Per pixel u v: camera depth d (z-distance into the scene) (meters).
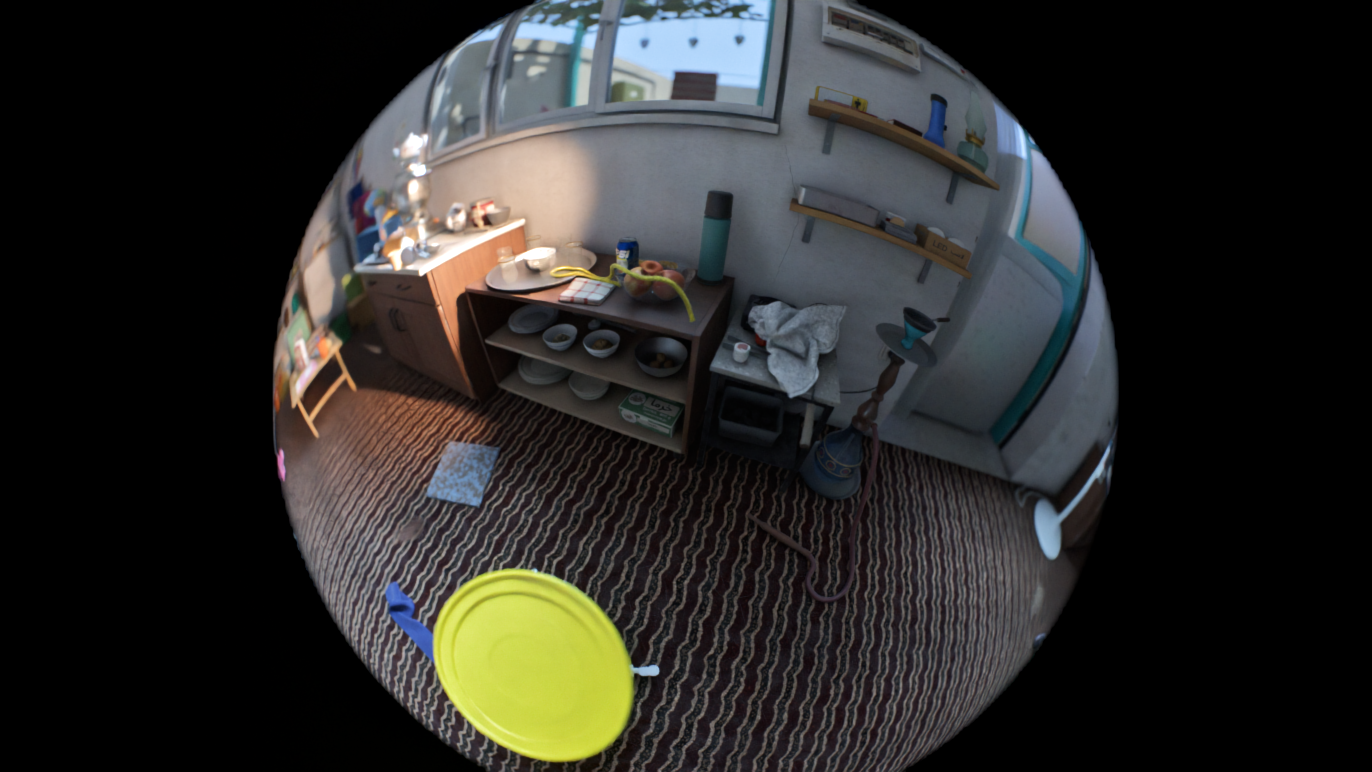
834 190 0.688
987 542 0.813
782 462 0.926
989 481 1.039
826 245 0.799
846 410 1.151
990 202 0.508
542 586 0.386
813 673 0.569
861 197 0.673
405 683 0.283
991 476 1.061
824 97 0.465
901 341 0.672
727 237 0.788
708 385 1.037
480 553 0.705
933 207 0.600
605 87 0.648
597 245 1.020
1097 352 0.428
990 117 0.276
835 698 0.506
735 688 0.546
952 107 0.353
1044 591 0.532
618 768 0.340
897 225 0.606
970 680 0.406
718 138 0.685
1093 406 0.548
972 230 0.580
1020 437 1.030
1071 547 0.573
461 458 0.911
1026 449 0.961
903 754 0.257
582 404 1.054
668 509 0.903
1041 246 0.833
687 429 0.886
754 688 0.546
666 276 0.704
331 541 0.480
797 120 0.589
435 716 0.247
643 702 0.503
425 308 0.792
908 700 0.446
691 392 0.788
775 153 0.672
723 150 0.706
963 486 1.020
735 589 0.744
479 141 0.848
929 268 0.713
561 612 0.369
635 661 0.581
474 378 1.025
